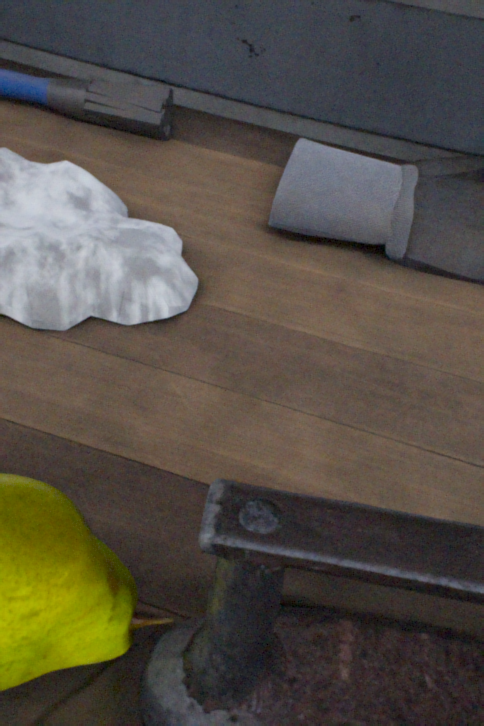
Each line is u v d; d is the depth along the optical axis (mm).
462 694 230
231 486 189
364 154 566
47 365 356
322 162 486
